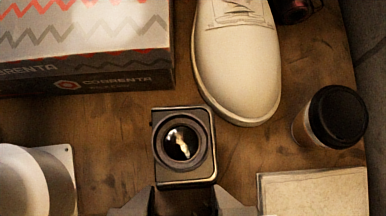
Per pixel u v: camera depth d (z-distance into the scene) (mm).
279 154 352
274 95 309
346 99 260
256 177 344
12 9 253
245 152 353
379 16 312
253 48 297
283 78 375
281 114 364
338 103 259
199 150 261
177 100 368
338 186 321
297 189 320
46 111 364
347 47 387
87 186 342
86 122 361
